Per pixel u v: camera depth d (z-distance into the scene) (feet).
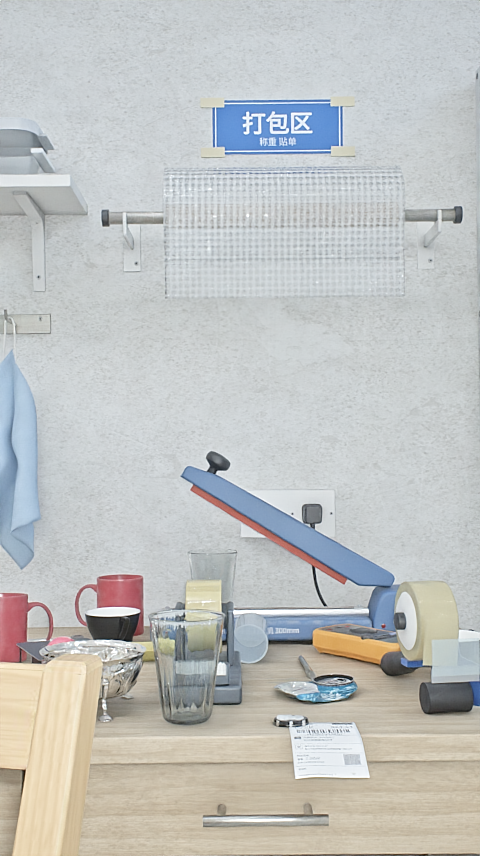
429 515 5.965
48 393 5.976
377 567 5.338
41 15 6.028
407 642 4.061
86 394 5.976
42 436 5.970
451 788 3.655
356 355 5.986
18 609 4.853
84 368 5.980
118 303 5.989
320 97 6.021
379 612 5.248
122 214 5.600
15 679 1.962
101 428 5.972
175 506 5.962
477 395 5.982
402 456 5.973
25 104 6.016
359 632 4.943
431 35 6.031
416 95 6.023
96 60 6.023
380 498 5.966
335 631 4.974
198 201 5.380
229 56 6.025
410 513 5.965
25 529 5.813
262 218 5.375
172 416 5.975
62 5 6.030
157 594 5.950
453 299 5.995
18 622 4.849
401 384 5.983
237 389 5.979
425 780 3.655
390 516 5.964
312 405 5.978
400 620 4.068
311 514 5.762
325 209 5.377
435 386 5.983
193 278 5.369
